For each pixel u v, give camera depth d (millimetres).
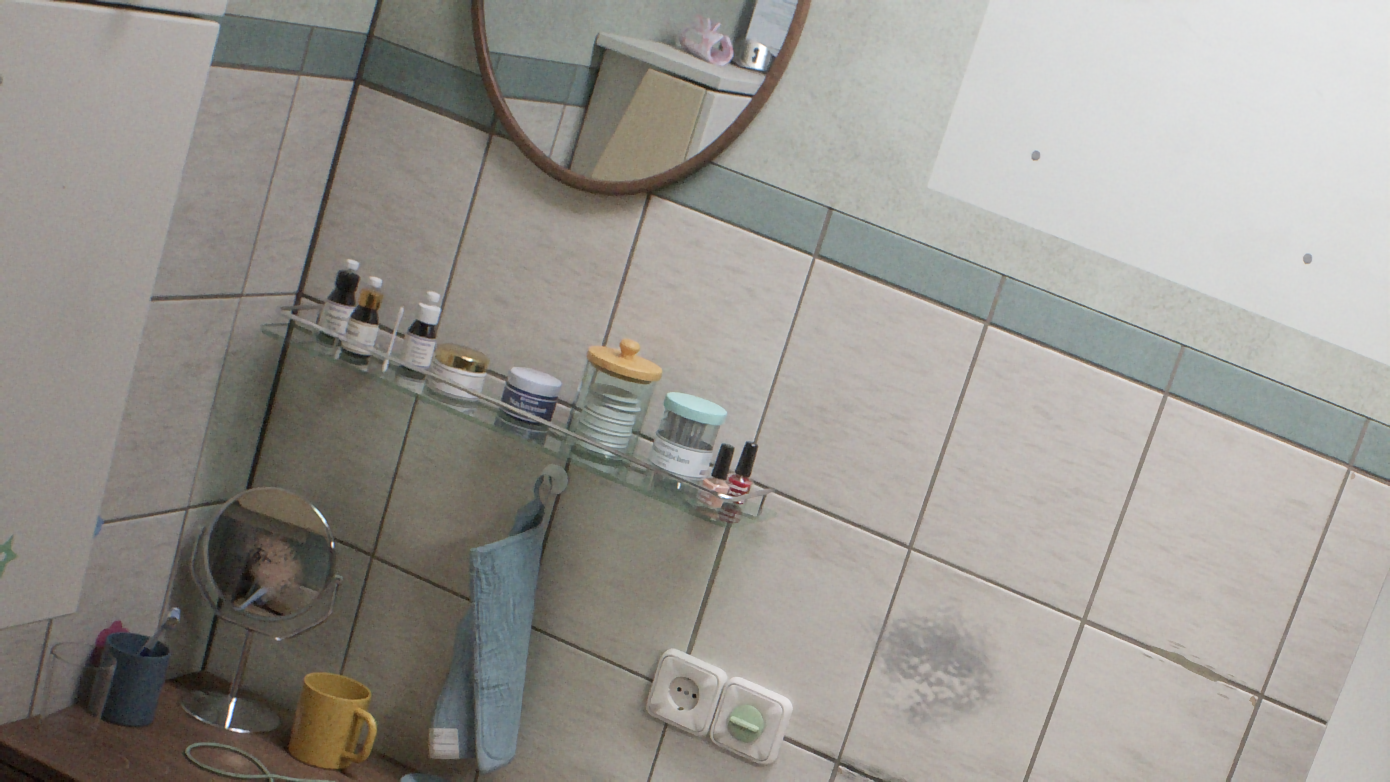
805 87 2495
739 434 2590
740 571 2620
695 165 2531
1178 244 2418
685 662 2646
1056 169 2438
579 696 2704
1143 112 2402
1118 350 2457
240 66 2431
